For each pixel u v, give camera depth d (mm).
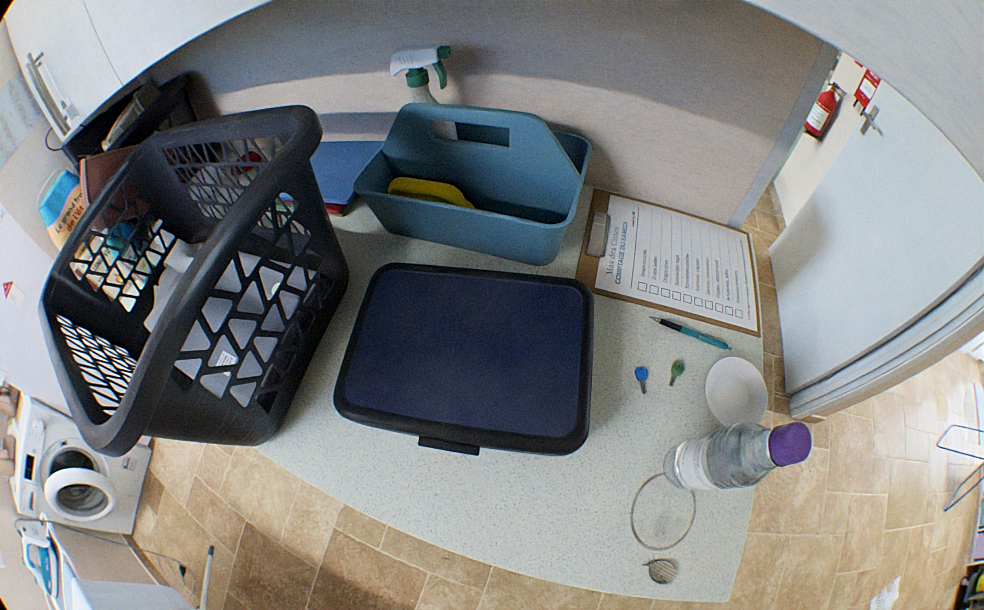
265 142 751
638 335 469
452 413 361
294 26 433
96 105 204
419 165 531
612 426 411
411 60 397
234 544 993
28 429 365
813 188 1357
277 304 355
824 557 845
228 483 1127
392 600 947
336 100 589
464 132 572
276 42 466
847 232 948
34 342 460
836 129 1098
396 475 389
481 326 409
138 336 486
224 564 937
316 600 919
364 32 441
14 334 343
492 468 393
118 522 811
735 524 333
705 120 421
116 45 122
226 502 1084
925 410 1044
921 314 538
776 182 1797
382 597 950
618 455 393
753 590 857
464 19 399
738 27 279
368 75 523
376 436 413
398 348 399
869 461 1011
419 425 354
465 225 480
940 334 450
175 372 450
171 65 506
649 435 402
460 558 1035
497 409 362
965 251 334
